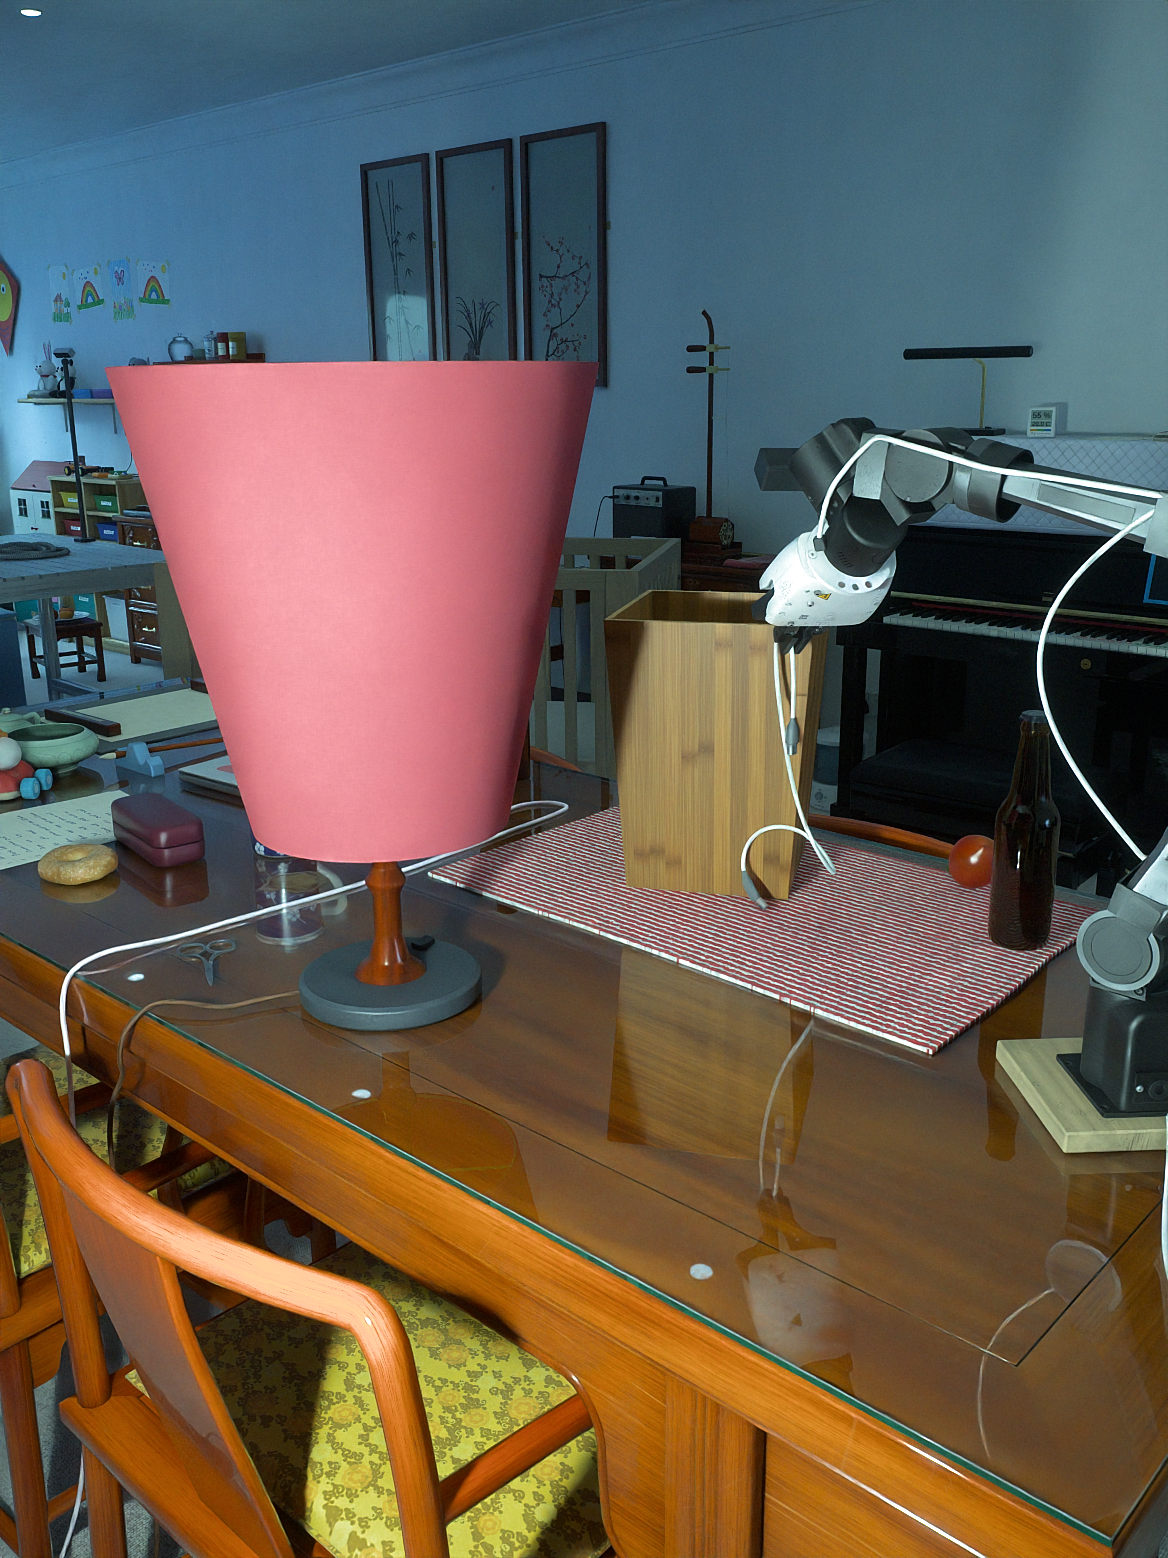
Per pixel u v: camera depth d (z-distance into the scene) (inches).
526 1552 43.92
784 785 57.20
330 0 178.58
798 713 56.01
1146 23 145.37
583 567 209.83
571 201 202.28
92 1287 51.53
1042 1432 29.59
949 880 61.00
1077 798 118.28
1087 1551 26.80
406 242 227.51
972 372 166.46
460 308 222.30
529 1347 40.33
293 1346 52.97
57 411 317.25
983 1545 28.51
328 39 198.76
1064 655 140.68
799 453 44.33
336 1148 42.42
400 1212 41.20
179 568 42.67
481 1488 37.63
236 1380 51.38
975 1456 28.96
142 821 64.70
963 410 168.26
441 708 42.85
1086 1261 35.32
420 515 39.66
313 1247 70.85
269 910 58.58
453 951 52.24
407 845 44.63
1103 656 137.95
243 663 42.38
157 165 270.52
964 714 161.24
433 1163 40.08
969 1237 36.37
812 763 63.39
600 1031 48.14
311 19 187.76
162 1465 49.51
